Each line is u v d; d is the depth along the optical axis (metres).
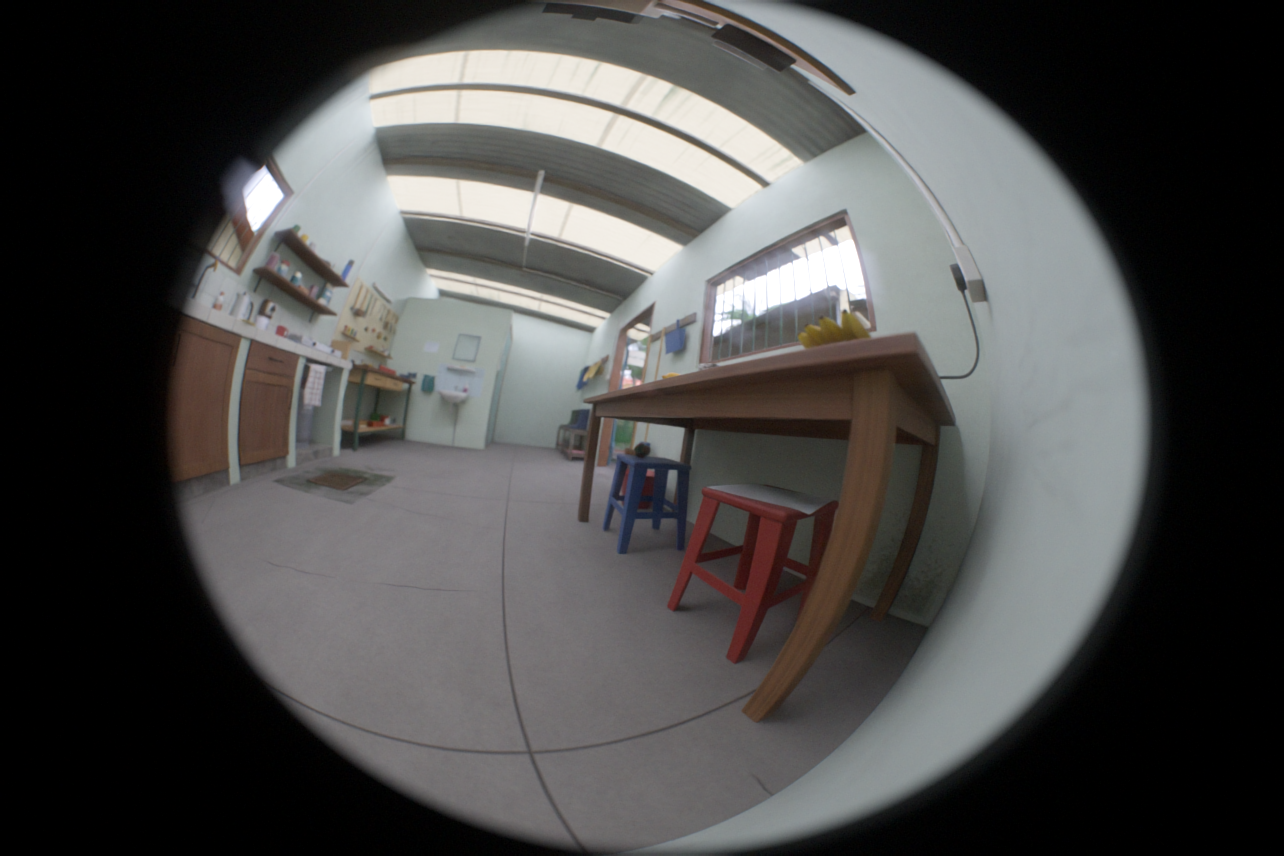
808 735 0.166
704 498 0.698
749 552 0.805
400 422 2.741
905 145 0.125
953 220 0.188
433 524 0.899
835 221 0.915
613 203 1.801
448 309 2.964
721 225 1.757
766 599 0.469
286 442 0.629
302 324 0.825
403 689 0.142
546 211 1.921
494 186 1.468
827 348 0.300
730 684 0.361
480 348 3.249
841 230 1.525
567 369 5.086
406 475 1.416
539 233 2.219
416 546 0.682
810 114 0.559
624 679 0.370
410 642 0.275
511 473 2.247
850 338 0.301
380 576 0.435
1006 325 0.133
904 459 0.667
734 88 0.506
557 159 1.241
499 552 0.852
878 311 0.772
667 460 1.294
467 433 3.219
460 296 3.978
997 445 0.271
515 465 2.650
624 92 0.612
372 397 2.359
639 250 2.512
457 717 0.144
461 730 0.117
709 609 0.691
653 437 2.232
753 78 0.390
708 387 0.592
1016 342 0.109
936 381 0.262
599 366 3.812
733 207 1.656
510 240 2.383
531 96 0.545
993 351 0.269
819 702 0.254
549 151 1.140
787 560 0.702
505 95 0.470
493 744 0.114
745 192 1.464
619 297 3.583
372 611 0.294
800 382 0.388
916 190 0.465
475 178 1.305
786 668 0.258
